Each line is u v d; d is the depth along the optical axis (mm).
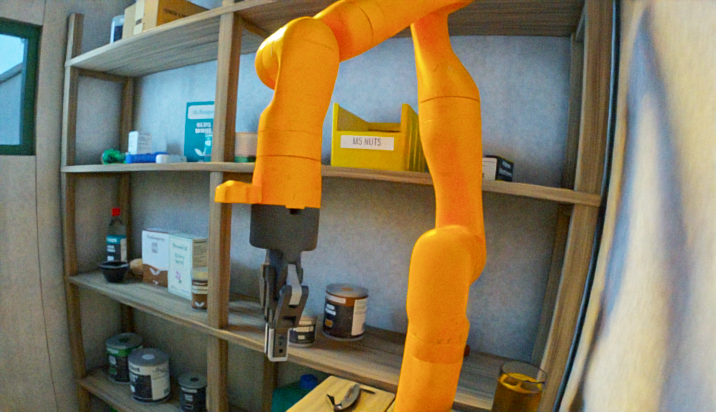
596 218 534
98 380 1501
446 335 544
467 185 543
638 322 318
